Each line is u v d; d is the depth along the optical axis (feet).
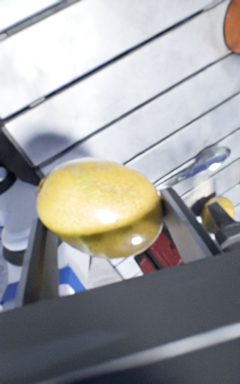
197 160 1.233
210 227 1.368
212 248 0.308
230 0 0.891
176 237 0.413
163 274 0.248
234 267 0.245
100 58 0.801
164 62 0.902
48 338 0.212
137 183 0.379
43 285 0.314
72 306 0.233
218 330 0.201
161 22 0.826
